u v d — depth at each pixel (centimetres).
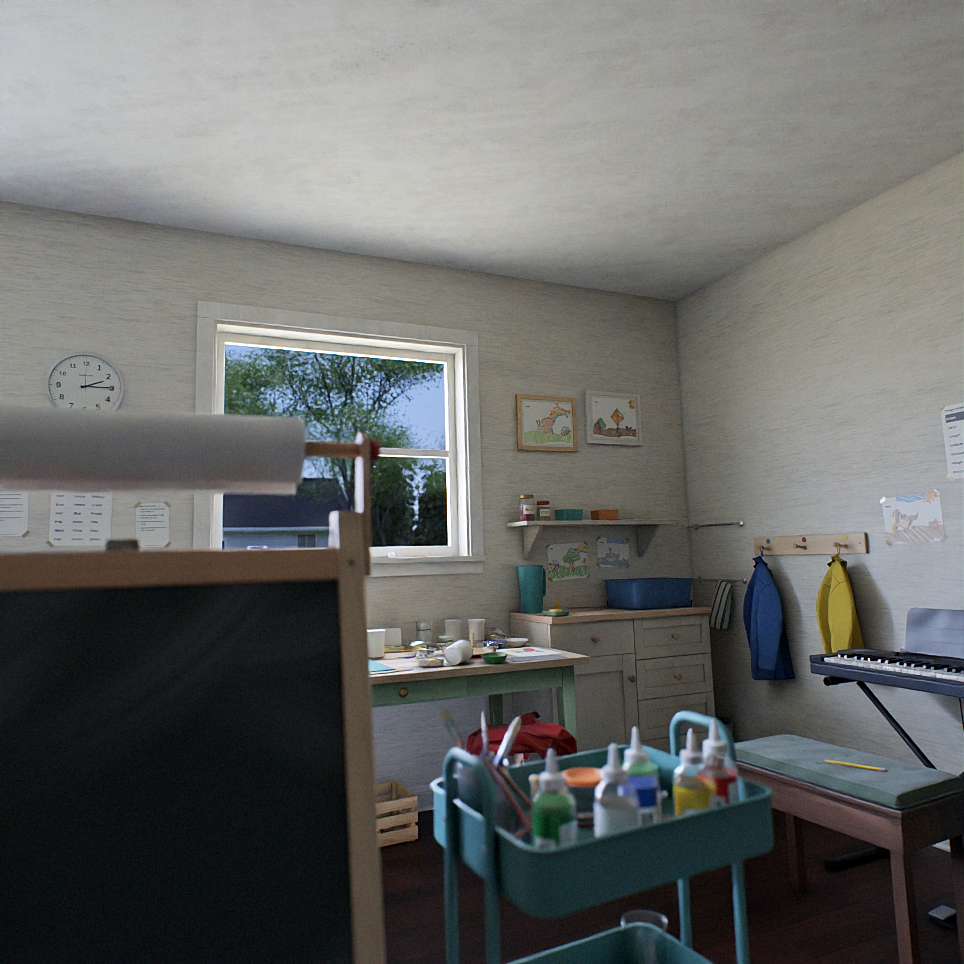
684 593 353.0
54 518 278.4
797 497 333.0
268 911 80.1
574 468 376.0
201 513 298.7
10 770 76.4
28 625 81.4
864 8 194.4
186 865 78.9
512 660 267.6
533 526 349.1
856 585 303.6
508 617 350.9
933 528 273.5
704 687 343.9
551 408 372.6
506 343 368.3
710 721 112.8
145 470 89.5
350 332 333.8
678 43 205.9
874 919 216.9
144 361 298.1
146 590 86.7
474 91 224.7
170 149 251.7
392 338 343.5
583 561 371.4
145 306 300.7
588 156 263.1
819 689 319.6
